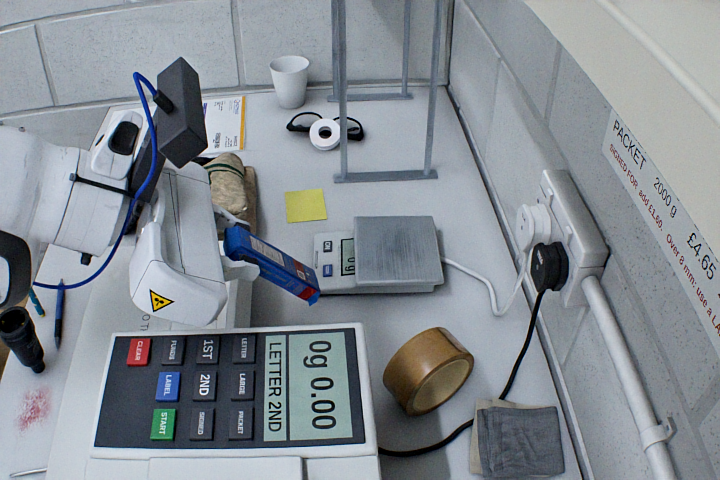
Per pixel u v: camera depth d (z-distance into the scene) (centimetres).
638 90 9.9
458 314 83.5
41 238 48.2
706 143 7.9
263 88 132.5
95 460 45.6
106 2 114.3
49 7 112.9
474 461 66.4
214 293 49.5
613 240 59.3
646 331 52.8
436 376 73.8
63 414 62.4
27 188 44.4
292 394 50.6
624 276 57.9
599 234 62.0
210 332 55.9
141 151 49.5
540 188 72.0
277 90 122.3
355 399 50.3
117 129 49.8
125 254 82.0
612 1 10.7
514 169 91.6
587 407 66.4
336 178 106.0
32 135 46.4
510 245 96.1
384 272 84.1
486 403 71.3
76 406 63.3
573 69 65.9
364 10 121.2
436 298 85.8
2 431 68.0
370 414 49.5
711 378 41.2
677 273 46.4
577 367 69.7
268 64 128.2
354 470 45.7
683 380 45.5
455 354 66.4
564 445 67.5
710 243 8.0
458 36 120.2
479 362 77.3
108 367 52.6
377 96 127.5
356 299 85.8
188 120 43.2
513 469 64.1
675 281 47.1
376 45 126.9
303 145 114.5
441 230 96.4
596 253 60.2
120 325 72.5
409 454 67.0
